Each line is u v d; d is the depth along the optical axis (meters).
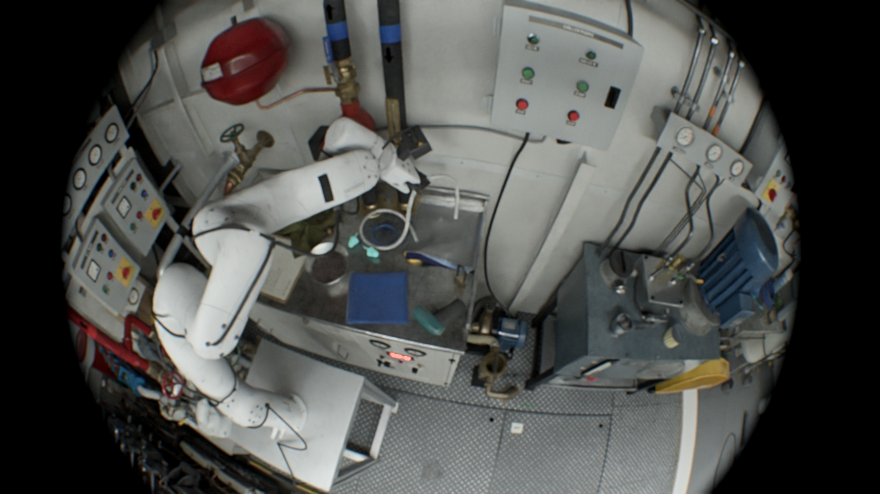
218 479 1.046
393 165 0.632
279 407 0.598
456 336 0.824
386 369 1.381
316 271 0.923
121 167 0.598
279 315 1.021
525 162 0.902
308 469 0.629
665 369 0.901
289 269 0.936
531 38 0.455
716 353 0.778
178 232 0.905
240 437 0.654
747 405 1.087
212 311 0.286
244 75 0.517
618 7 0.409
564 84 0.528
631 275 0.962
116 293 0.591
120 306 0.611
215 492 0.969
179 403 0.849
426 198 1.102
